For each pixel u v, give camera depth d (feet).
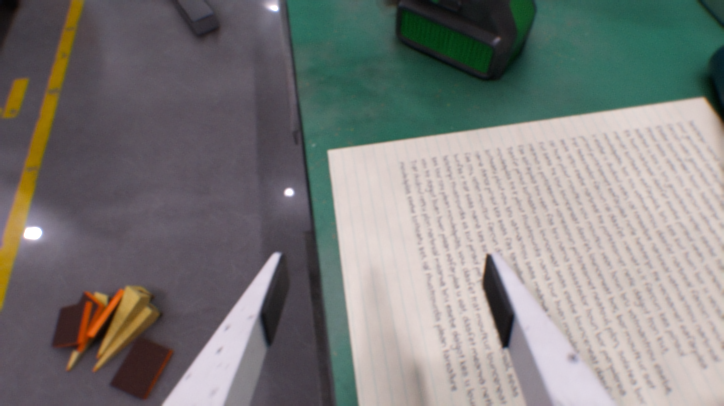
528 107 1.080
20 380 3.388
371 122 1.080
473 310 0.827
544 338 0.387
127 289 3.379
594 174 0.970
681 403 0.733
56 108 4.868
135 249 3.920
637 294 0.829
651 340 0.785
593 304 0.823
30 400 3.310
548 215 0.923
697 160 0.976
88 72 5.147
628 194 0.940
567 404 0.327
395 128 1.066
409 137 1.050
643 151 0.995
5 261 3.919
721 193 0.931
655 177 0.959
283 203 4.097
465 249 0.892
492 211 0.934
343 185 0.986
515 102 1.091
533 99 1.093
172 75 5.061
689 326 0.795
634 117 1.047
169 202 4.162
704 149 0.990
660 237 0.886
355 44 1.230
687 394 0.739
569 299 0.830
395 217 0.938
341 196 0.972
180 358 3.411
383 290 0.855
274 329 0.470
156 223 4.049
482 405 0.743
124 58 5.247
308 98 1.131
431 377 0.770
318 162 1.024
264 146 4.460
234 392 0.363
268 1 5.694
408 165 1.006
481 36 1.034
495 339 0.798
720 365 0.760
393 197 0.964
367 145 1.042
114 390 3.315
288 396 3.232
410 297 0.845
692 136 1.010
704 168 0.965
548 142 1.021
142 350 3.411
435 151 1.023
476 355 0.785
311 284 1.129
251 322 0.419
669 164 0.974
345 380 0.775
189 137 4.567
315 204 0.965
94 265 3.858
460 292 0.846
